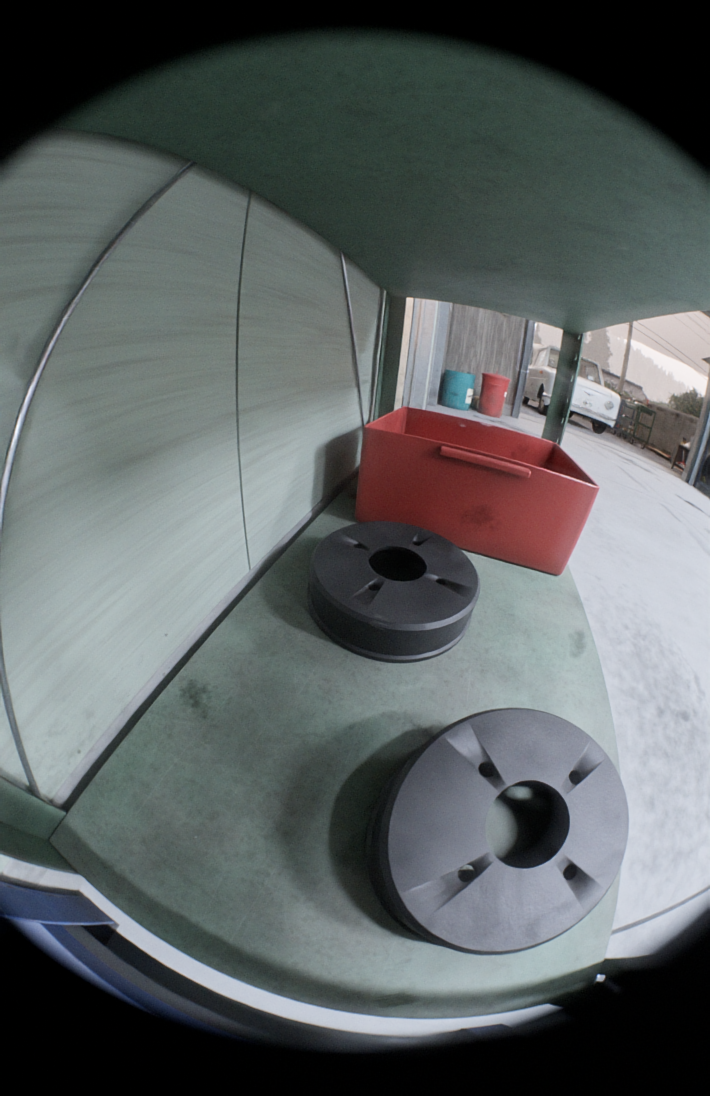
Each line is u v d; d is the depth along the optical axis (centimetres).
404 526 40.1
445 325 228.6
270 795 16.8
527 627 32.4
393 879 9.6
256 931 7.7
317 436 46.4
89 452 14.2
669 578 63.4
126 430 16.5
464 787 14.3
